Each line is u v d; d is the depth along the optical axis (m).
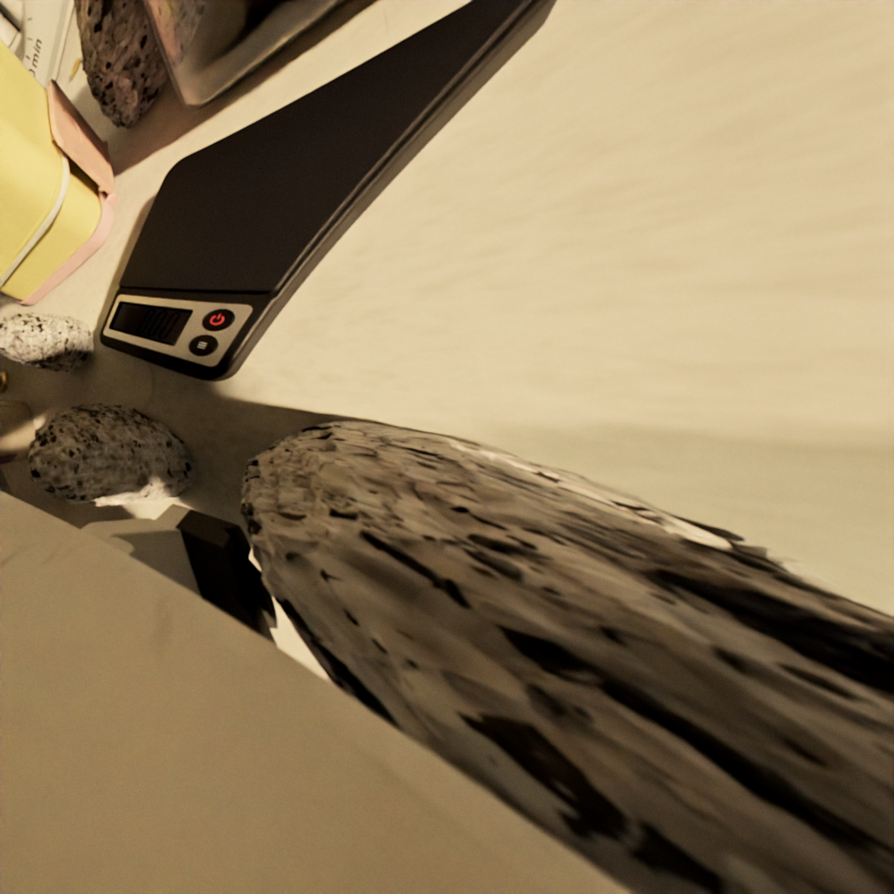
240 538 0.063
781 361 0.071
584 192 0.082
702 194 0.077
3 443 0.222
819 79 0.075
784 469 0.070
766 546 0.071
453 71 0.087
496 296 0.084
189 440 0.130
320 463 0.061
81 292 0.216
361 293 0.097
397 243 0.095
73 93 0.269
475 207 0.089
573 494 0.060
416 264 0.092
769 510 0.071
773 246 0.073
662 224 0.077
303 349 0.104
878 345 0.069
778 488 0.070
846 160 0.073
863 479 0.068
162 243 0.139
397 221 0.096
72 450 0.097
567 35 0.089
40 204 0.157
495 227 0.087
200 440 0.126
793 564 0.069
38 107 0.159
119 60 0.162
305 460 0.067
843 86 0.074
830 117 0.074
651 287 0.077
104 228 0.185
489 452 0.071
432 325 0.088
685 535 0.061
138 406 0.156
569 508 0.053
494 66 0.089
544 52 0.090
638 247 0.078
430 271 0.090
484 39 0.085
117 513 0.161
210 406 0.124
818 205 0.072
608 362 0.077
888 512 0.068
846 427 0.069
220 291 0.115
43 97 0.166
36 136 0.148
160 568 0.059
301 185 0.100
